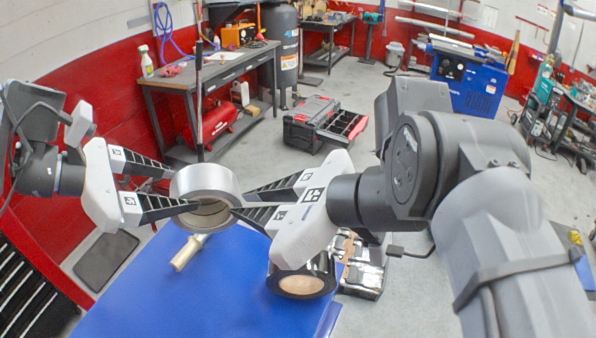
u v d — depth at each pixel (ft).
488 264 0.229
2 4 2.013
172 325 1.464
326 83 12.956
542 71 8.260
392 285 4.842
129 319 1.443
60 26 3.446
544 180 7.259
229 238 2.067
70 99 4.299
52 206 4.367
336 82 13.109
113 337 1.311
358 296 4.672
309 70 14.539
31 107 0.513
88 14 3.939
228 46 7.076
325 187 0.827
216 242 2.031
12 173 0.503
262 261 1.911
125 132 6.054
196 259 1.896
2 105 0.467
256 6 8.477
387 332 4.078
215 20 7.360
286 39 8.944
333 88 12.452
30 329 2.483
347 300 4.642
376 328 4.160
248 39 7.557
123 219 0.781
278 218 0.857
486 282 0.207
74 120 0.649
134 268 1.776
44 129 0.591
